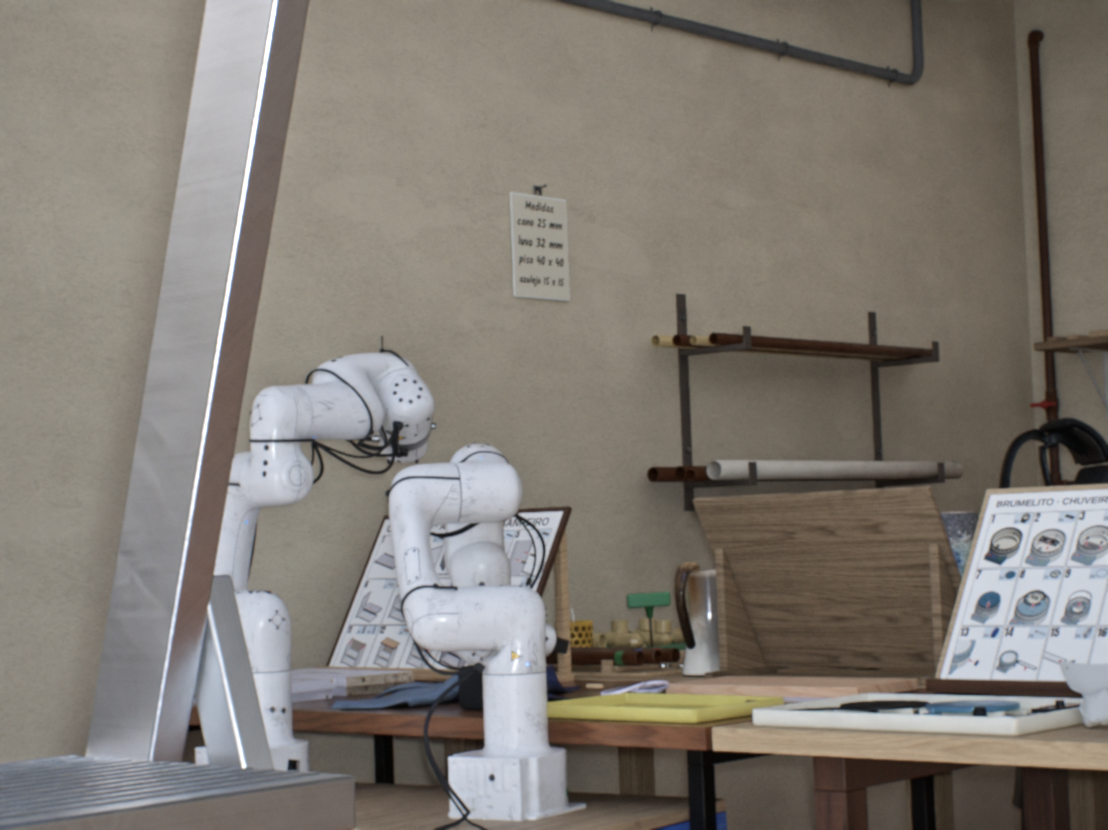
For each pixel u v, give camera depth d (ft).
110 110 11.398
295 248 12.299
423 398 10.153
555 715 9.090
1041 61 18.417
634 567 14.335
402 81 13.028
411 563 8.810
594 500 14.080
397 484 9.102
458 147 13.352
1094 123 18.068
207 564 3.133
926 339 17.210
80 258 11.191
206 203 3.077
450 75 13.343
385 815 8.845
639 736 8.673
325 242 12.473
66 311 11.104
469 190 13.400
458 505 9.116
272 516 12.038
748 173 15.582
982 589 9.450
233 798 2.686
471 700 9.696
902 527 10.457
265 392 9.721
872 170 16.794
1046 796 9.315
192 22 11.851
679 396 14.814
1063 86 18.271
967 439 17.570
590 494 14.055
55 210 11.096
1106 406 17.849
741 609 11.317
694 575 11.482
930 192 17.404
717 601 11.248
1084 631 8.992
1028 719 7.676
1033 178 18.446
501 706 8.717
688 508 14.784
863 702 8.785
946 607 10.372
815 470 14.995
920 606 10.624
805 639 11.198
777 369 15.684
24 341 10.903
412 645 11.621
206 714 3.168
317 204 12.447
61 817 2.501
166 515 3.125
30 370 10.917
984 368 17.844
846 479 15.611
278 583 12.037
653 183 14.760
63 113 11.174
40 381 10.958
